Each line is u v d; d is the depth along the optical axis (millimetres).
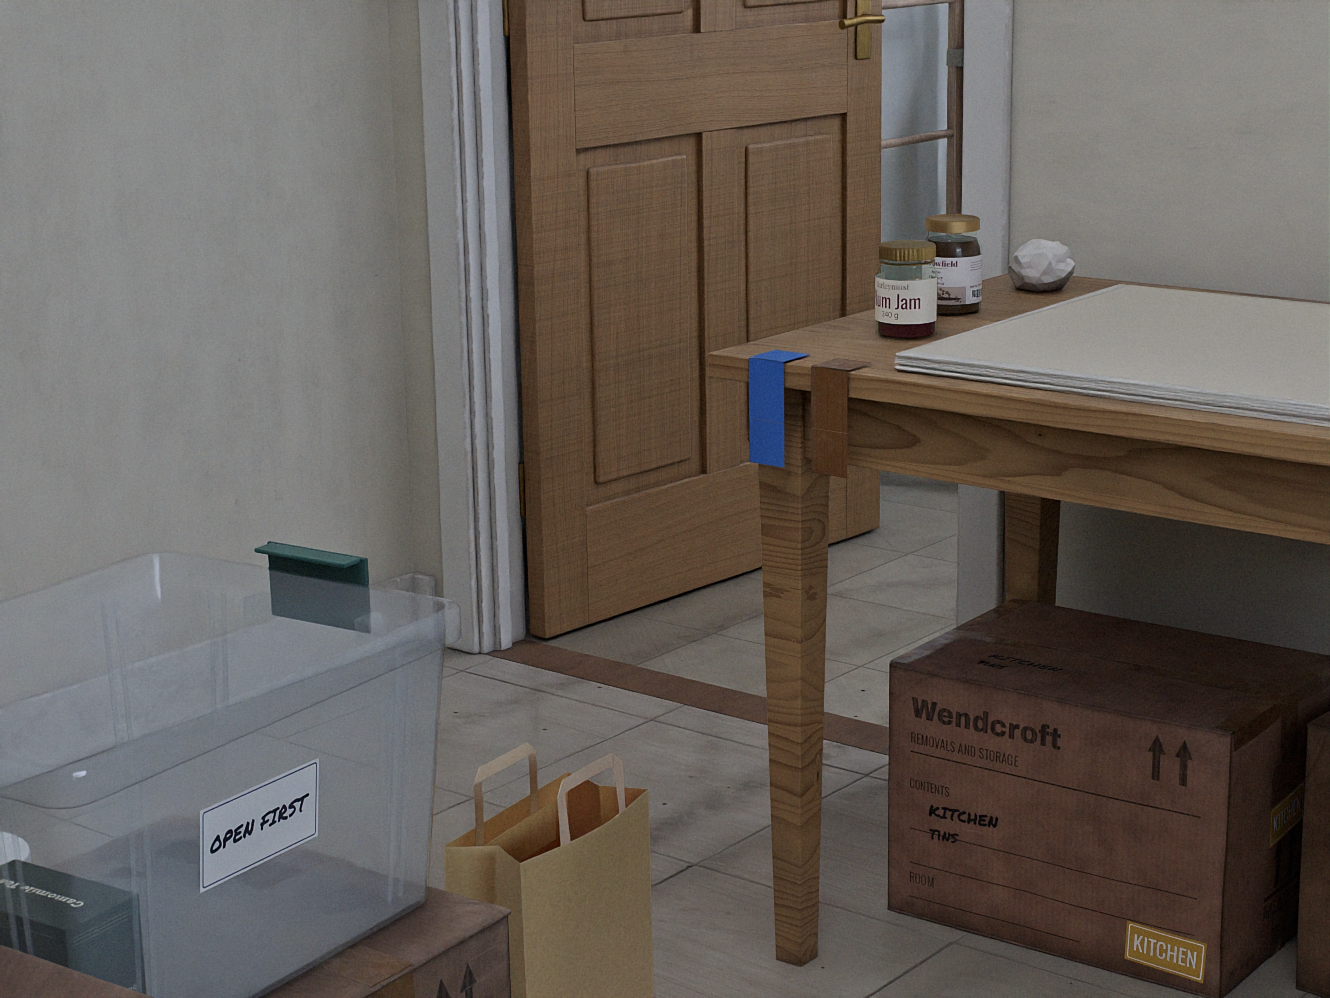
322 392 3940
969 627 3118
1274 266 3057
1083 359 2570
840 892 3131
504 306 4013
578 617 4202
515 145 3959
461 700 3878
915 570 4539
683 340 4292
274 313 3833
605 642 4152
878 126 4595
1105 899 2875
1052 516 3228
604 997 2617
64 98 3461
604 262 4113
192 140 3653
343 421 3986
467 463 4012
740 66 4281
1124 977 2880
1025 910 2949
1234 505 2422
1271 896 2891
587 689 3918
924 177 5239
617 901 2609
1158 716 2790
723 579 4504
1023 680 2920
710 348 4343
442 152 3896
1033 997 2835
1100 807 2851
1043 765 2887
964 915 3005
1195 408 2420
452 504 4052
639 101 4107
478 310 3966
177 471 3725
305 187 3845
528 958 2486
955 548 4678
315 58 3822
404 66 3931
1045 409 2482
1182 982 2839
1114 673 2938
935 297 2793
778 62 4354
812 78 4430
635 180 4137
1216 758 2748
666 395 4283
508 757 2590
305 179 3843
